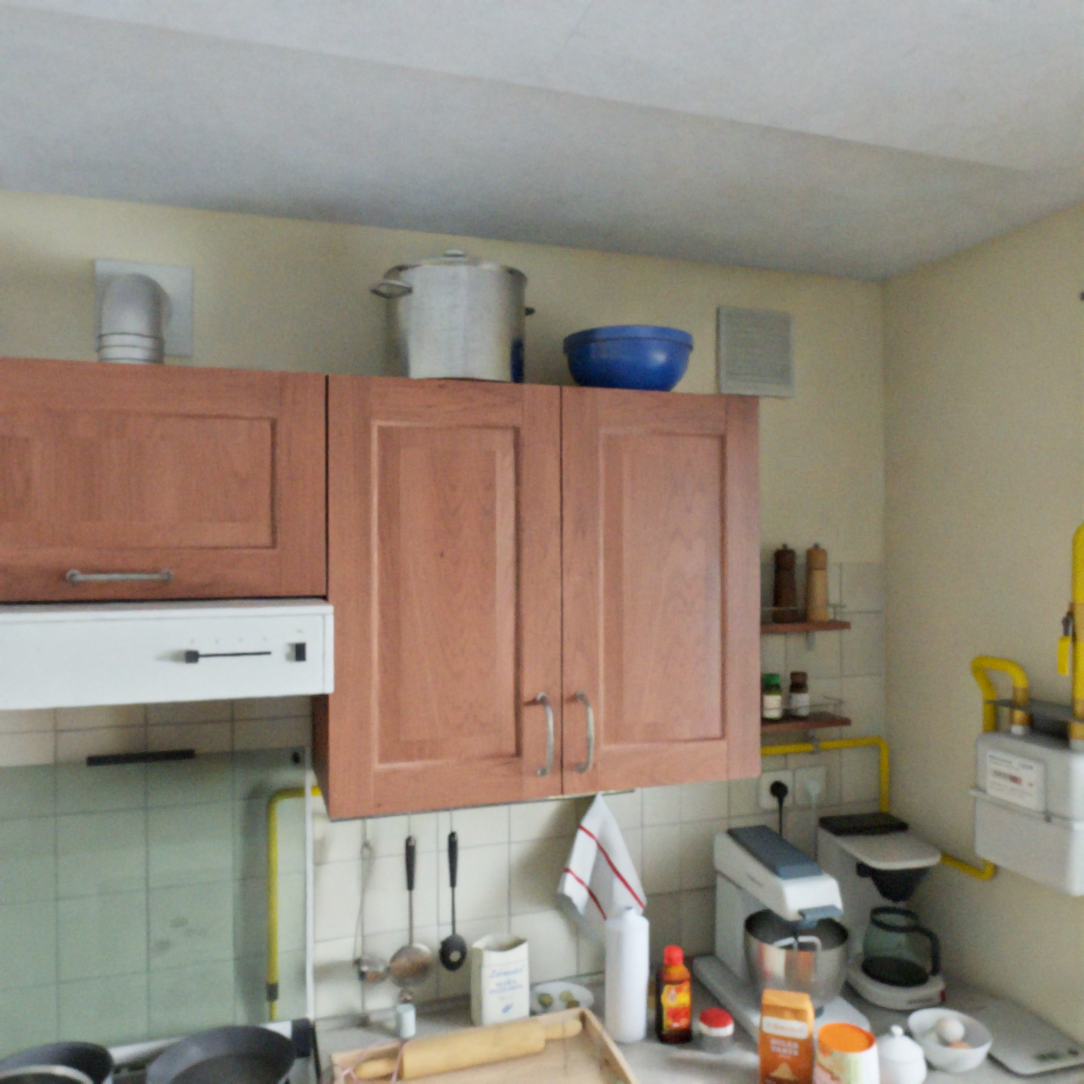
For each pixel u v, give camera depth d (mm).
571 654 1555
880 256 1974
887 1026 1727
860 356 2149
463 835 1827
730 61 1163
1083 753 1530
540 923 1879
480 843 1839
